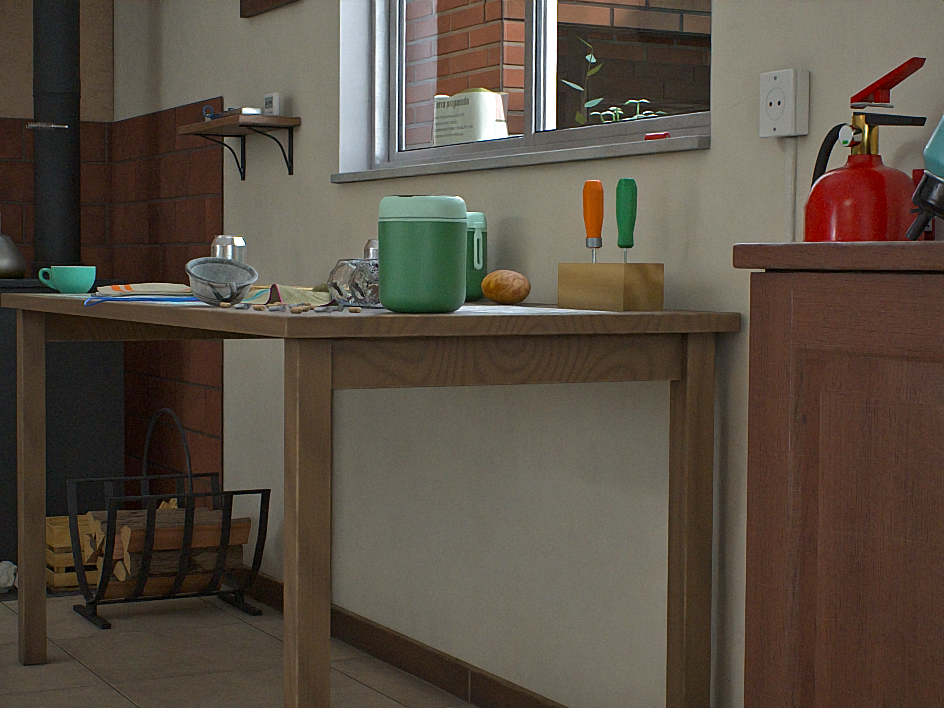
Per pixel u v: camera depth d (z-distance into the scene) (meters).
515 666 3.206
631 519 2.853
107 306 2.957
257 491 4.103
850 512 1.681
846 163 2.182
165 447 4.994
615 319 2.464
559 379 2.474
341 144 3.882
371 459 3.756
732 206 2.596
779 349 1.772
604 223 2.912
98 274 5.417
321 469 2.300
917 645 1.601
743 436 2.581
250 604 4.318
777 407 1.776
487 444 3.288
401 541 3.629
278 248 4.216
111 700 3.363
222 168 4.557
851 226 2.121
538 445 3.118
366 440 3.777
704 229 2.661
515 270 3.182
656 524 2.788
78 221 4.845
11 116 5.282
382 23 3.890
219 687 3.472
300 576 2.294
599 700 2.948
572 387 3.012
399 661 3.628
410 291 2.379
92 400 4.682
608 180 2.899
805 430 1.750
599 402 2.935
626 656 2.872
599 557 2.942
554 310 2.580
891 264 1.601
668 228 2.746
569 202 3.011
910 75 2.252
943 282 1.562
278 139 4.204
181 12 4.829
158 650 3.798
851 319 1.674
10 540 4.600
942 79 2.200
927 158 1.772
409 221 2.373
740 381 2.585
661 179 2.761
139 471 5.219
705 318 2.533
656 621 2.792
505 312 2.453
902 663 1.619
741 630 2.593
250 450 4.407
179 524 4.066
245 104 4.399
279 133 4.197
